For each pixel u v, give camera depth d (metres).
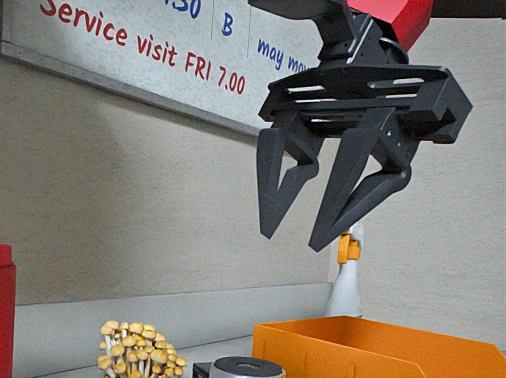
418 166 1.097
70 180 0.659
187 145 0.817
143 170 0.752
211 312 0.881
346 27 0.328
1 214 0.594
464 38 1.037
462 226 1.043
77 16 0.628
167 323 0.801
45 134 0.626
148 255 0.777
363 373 0.393
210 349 0.844
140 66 0.711
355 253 0.821
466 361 0.474
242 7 0.866
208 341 0.883
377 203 0.331
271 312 1.028
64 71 0.616
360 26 0.331
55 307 0.643
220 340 0.909
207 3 0.800
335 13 0.321
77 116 0.657
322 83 0.364
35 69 0.607
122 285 0.744
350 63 0.329
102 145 0.692
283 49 0.971
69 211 0.663
